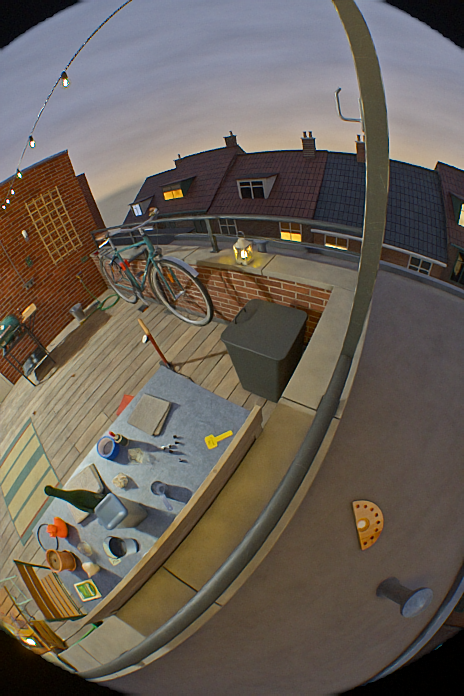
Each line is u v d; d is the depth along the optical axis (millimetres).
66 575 326
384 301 2235
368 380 1652
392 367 1667
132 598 355
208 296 1644
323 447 721
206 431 756
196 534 569
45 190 2001
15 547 740
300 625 473
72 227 2674
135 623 259
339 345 1020
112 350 2496
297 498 613
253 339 1353
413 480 995
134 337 2576
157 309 2873
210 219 1711
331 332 1084
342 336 1053
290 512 582
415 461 1083
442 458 997
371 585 565
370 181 248
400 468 1096
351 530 918
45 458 1558
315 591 662
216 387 1917
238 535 553
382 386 1579
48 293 2727
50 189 2062
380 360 1747
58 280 2818
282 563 869
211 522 598
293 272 1509
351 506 1038
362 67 96
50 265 2606
